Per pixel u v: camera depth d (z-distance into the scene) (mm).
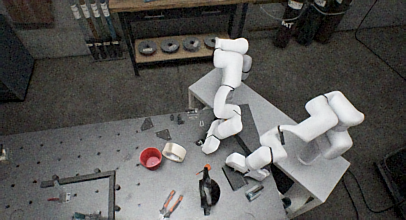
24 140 1365
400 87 2847
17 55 2446
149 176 1286
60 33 2608
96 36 2606
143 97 2604
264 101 1804
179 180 1281
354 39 3282
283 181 1848
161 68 2842
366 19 3275
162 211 1175
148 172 1297
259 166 1089
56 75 2715
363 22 3312
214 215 1195
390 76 2936
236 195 1252
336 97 1096
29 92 2574
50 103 2511
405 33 3402
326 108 1036
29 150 1334
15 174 1260
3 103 2485
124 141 1389
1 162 1255
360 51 3157
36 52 2749
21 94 2428
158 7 2060
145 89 2664
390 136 2476
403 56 3141
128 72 2786
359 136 2460
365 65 3020
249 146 1407
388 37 3337
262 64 2950
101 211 1182
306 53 3091
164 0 2077
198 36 2850
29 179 1249
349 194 2120
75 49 2812
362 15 3202
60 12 2416
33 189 1223
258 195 1208
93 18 2534
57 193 1218
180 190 1253
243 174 1252
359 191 2153
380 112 2636
